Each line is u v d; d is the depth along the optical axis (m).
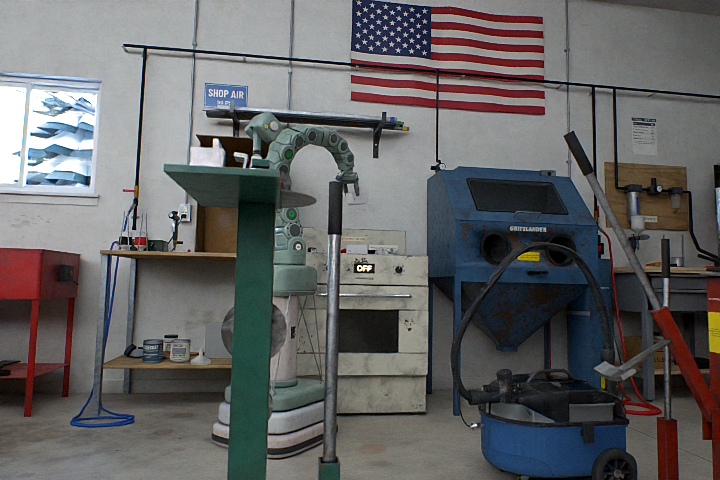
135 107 3.400
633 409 3.073
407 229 3.620
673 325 1.454
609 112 3.946
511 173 3.333
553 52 3.914
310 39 3.625
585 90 3.930
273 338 1.311
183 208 3.343
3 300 3.180
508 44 3.850
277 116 3.359
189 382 3.301
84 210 3.298
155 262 3.339
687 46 4.107
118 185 3.343
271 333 1.293
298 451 2.143
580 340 3.378
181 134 3.432
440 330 3.596
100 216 3.310
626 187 3.824
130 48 3.427
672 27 4.100
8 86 3.358
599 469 1.759
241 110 3.251
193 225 3.396
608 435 1.794
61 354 3.206
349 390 2.783
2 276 2.654
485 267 2.940
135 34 3.440
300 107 3.573
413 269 2.874
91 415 2.685
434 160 3.693
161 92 3.435
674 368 3.445
